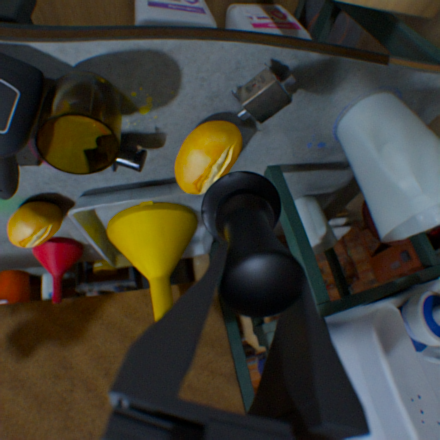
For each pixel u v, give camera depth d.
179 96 0.276
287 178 0.488
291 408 0.089
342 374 0.086
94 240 0.477
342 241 3.204
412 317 0.293
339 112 0.348
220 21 0.673
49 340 0.508
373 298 0.344
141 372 0.069
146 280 2.167
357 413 0.075
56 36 0.194
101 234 0.513
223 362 0.558
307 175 0.493
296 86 0.294
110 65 0.221
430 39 1.055
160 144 0.338
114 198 0.389
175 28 0.240
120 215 0.454
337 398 0.078
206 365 0.549
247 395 0.521
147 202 0.445
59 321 0.533
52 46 0.189
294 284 0.108
